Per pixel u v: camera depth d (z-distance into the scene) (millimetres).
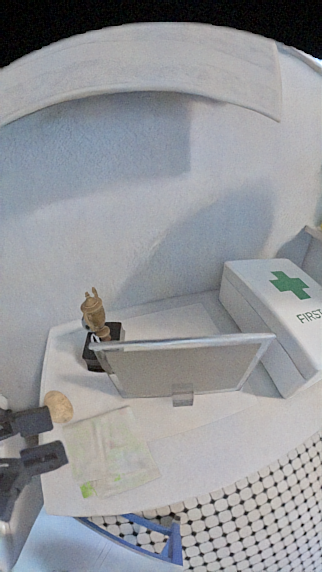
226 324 349
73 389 272
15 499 70
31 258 245
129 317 371
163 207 256
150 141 163
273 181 236
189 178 223
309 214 301
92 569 156
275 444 205
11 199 156
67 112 86
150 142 164
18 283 266
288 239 355
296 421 221
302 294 260
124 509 164
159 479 190
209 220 292
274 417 230
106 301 370
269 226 320
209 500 580
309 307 239
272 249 371
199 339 156
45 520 219
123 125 132
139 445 214
